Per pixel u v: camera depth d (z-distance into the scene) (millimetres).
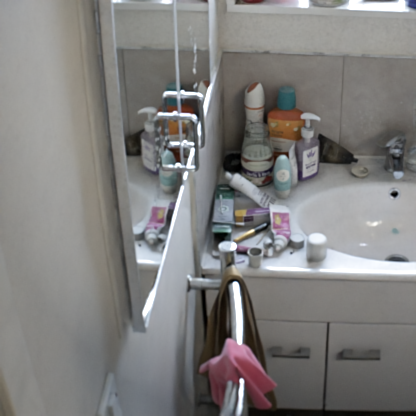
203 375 1725
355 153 2226
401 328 1896
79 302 868
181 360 1589
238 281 1597
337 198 2093
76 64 847
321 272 1805
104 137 928
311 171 2117
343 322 1894
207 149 1864
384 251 2078
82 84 873
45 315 747
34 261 719
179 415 1556
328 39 2082
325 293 1845
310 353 1937
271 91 2141
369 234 2110
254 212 1932
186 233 1644
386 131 2193
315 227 2036
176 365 1527
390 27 2066
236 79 2125
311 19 2057
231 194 1980
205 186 1846
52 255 774
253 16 2054
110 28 863
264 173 2069
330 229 2072
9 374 610
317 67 2108
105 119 910
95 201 938
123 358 1078
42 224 743
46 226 756
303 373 1970
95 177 935
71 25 822
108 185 959
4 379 598
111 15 856
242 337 1458
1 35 628
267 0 2060
